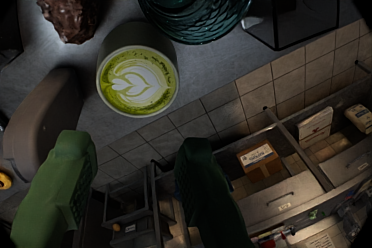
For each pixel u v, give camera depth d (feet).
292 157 6.088
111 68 0.540
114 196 7.093
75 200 0.236
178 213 6.644
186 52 0.780
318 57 4.482
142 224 5.119
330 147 5.667
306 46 4.201
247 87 4.724
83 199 0.268
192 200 0.264
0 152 0.930
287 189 3.626
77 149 0.268
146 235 6.043
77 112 0.720
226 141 6.075
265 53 0.852
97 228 5.600
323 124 4.879
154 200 4.938
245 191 6.104
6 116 0.795
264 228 3.325
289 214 3.265
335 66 4.791
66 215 0.223
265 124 5.876
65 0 0.423
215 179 0.301
